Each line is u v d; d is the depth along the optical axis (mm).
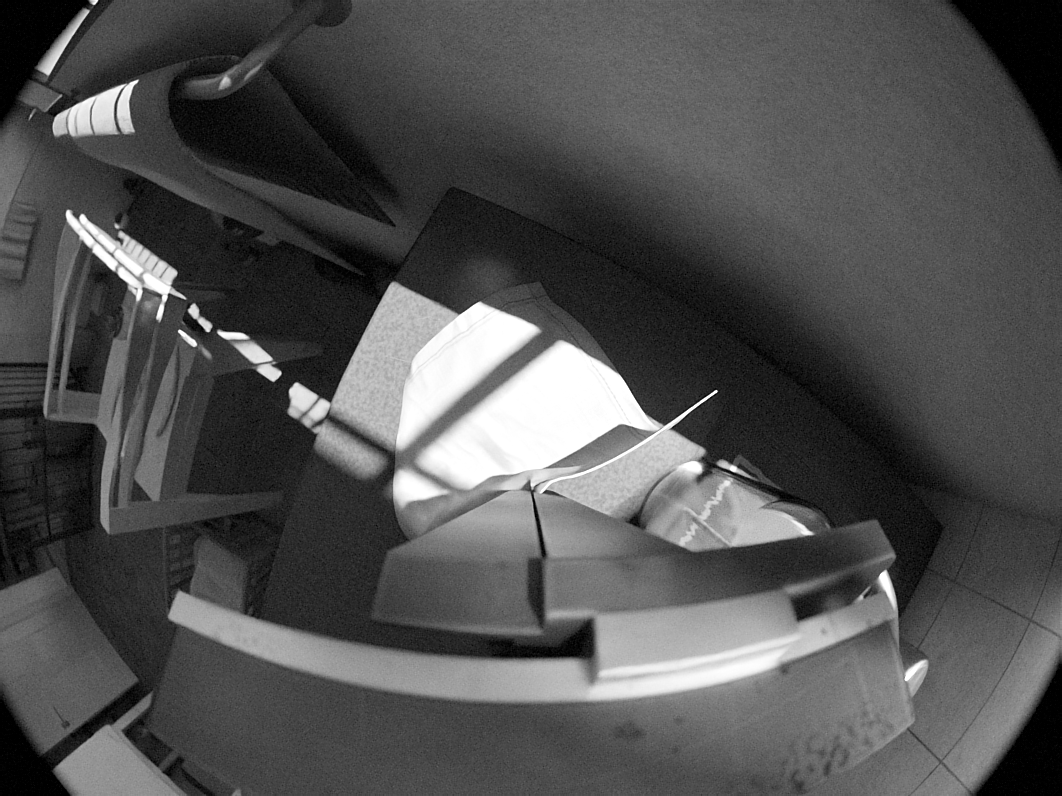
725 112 112
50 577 1074
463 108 197
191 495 774
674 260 270
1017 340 62
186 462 714
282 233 389
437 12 112
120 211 1037
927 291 109
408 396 223
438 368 215
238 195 228
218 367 698
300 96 228
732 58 83
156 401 621
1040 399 56
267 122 232
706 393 236
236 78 101
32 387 771
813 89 72
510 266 235
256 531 1062
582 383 207
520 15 104
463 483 223
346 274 1053
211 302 1096
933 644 172
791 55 65
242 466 1118
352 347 1092
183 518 663
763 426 235
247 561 834
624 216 249
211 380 714
